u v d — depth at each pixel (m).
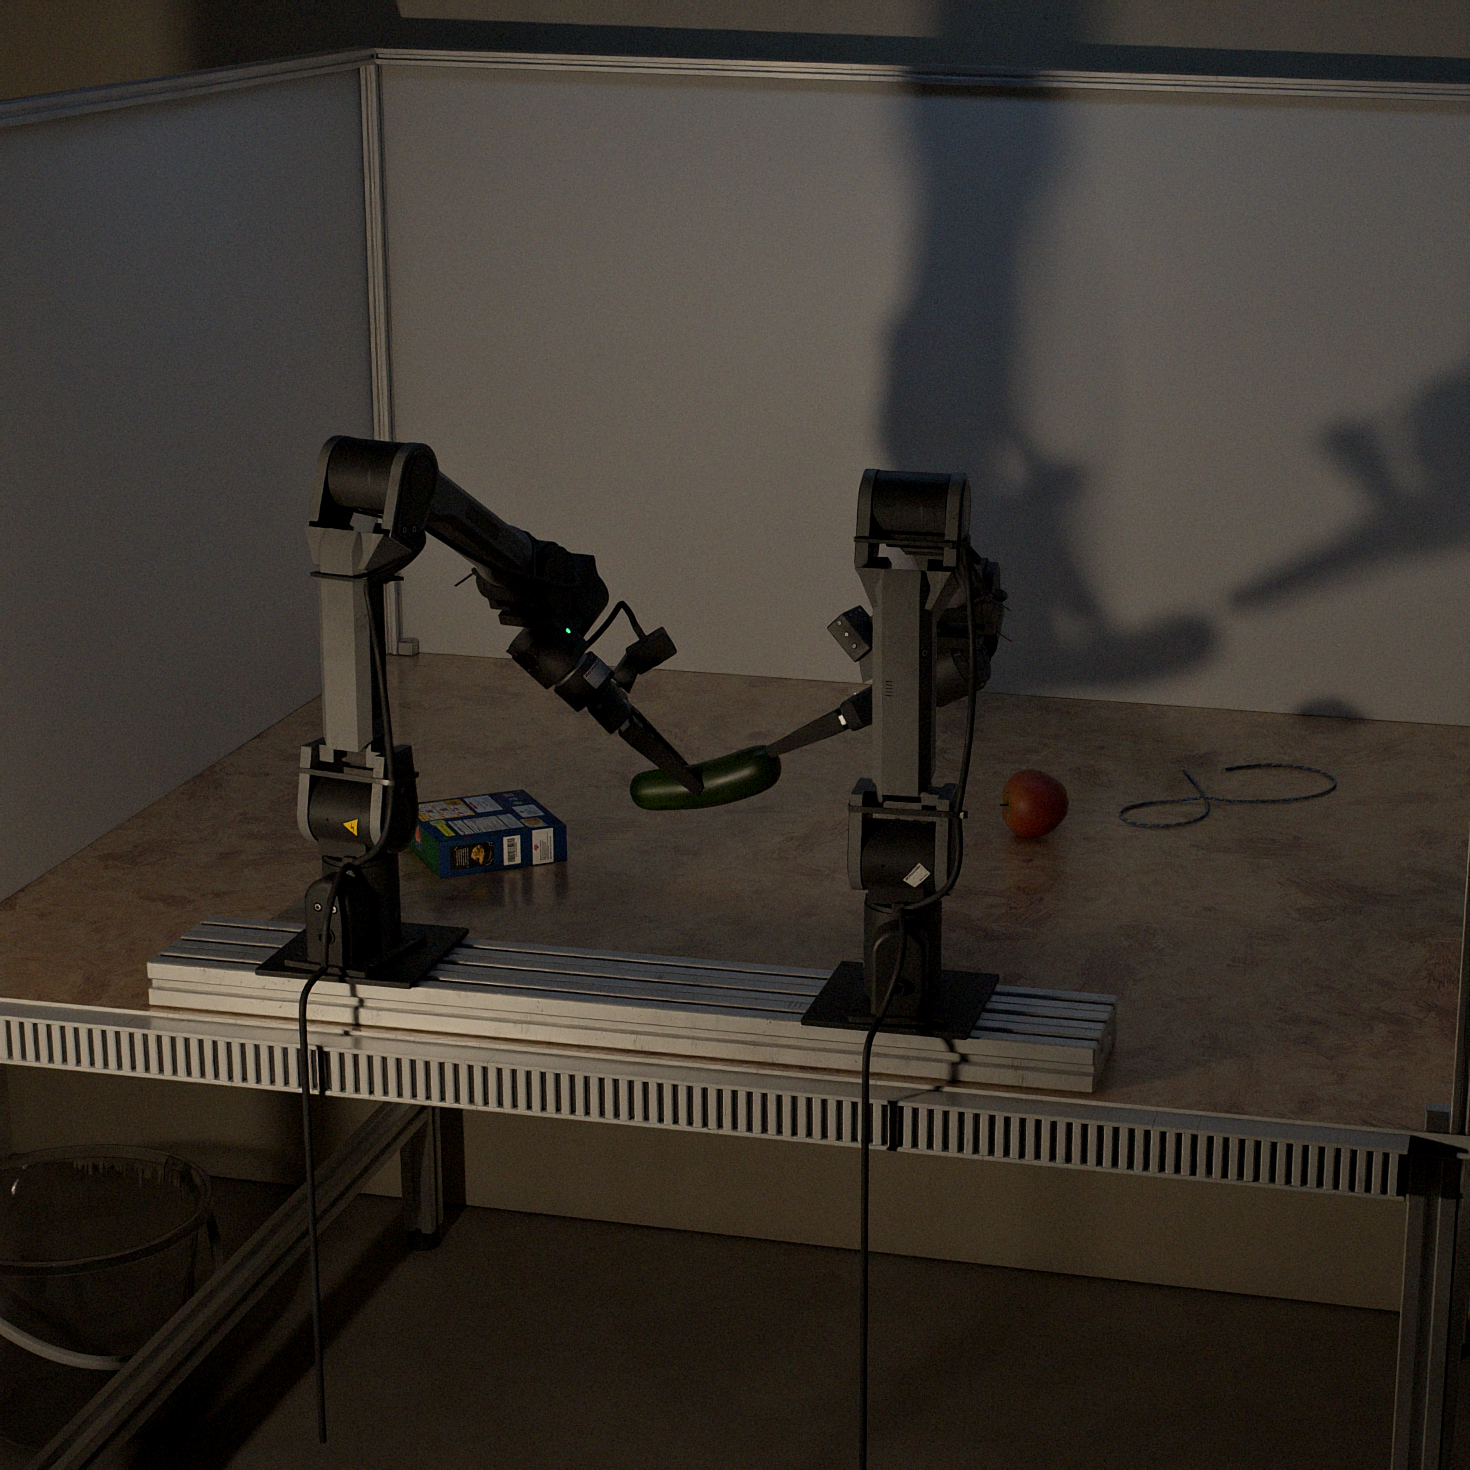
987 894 2.885
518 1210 3.978
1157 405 3.439
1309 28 3.357
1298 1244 3.755
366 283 3.557
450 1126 3.966
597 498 3.599
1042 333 3.442
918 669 2.395
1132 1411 3.506
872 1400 3.519
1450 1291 2.412
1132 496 3.474
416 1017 2.526
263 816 3.072
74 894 2.837
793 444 3.535
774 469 3.547
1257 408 3.418
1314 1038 2.551
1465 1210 3.523
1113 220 3.392
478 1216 3.968
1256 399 3.416
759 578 3.587
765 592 3.591
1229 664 3.506
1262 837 3.068
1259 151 3.341
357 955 2.533
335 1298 3.739
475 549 2.664
